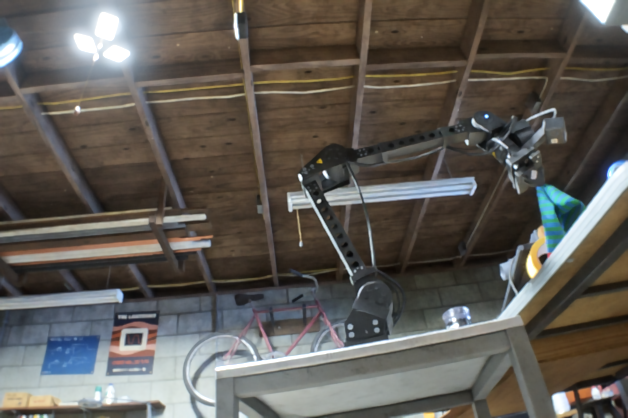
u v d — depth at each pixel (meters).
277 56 2.303
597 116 2.983
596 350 1.115
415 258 4.362
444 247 4.258
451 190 2.843
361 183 3.335
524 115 2.915
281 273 4.288
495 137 1.103
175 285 4.092
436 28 2.344
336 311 4.027
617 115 3.036
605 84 2.781
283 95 2.601
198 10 2.116
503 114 2.916
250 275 4.252
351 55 2.312
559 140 1.018
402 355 0.629
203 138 2.795
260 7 2.145
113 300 3.464
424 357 0.622
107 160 2.841
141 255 3.091
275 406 0.828
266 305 4.066
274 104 2.647
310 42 2.337
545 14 2.324
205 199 3.275
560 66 2.458
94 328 3.896
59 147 2.584
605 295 0.953
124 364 3.698
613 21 0.648
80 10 1.889
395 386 0.810
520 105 2.865
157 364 3.711
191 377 3.651
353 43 2.370
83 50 2.197
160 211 2.757
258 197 3.245
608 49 2.493
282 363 0.649
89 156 2.792
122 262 3.129
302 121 2.779
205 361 3.736
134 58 2.271
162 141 2.746
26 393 3.353
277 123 2.768
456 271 4.276
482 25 2.196
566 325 1.086
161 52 2.274
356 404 0.893
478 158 3.256
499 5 2.260
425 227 3.929
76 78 2.208
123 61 2.132
